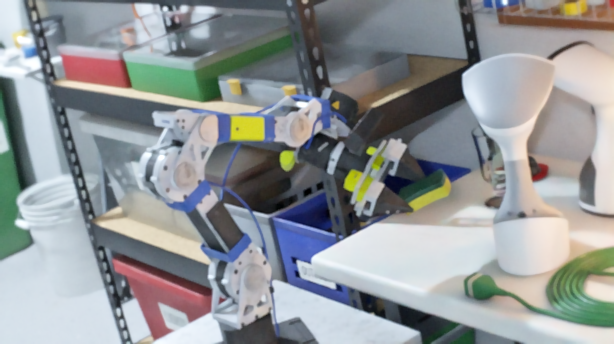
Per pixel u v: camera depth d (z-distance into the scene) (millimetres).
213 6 2420
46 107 4421
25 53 3956
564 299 1834
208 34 3020
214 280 1951
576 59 2065
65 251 4100
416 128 2797
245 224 2703
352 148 1960
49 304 4154
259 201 2892
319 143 2027
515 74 1901
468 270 2021
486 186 2364
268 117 1923
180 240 3059
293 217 2637
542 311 1813
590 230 2067
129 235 3171
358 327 2021
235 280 1925
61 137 3256
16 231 4682
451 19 2567
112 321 3913
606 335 1714
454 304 1928
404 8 2671
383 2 2719
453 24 2568
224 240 1894
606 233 2041
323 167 2034
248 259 1929
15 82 4571
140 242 3111
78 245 4103
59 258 4114
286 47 2779
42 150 4605
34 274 4457
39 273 4456
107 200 3936
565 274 1911
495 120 1858
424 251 2133
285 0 2218
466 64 2521
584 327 1751
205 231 1912
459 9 2296
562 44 2345
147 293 3284
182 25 3207
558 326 1772
